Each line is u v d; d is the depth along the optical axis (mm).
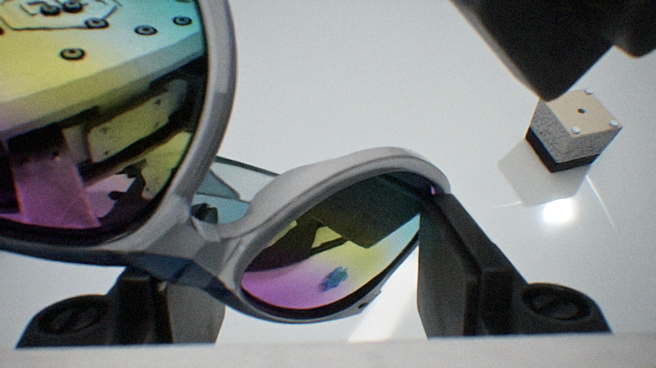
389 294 461
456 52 706
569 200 539
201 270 78
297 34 722
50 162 56
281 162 562
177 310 79
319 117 611
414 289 465
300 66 674
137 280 72
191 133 63
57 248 62
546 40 51
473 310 76
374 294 131
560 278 477
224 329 435
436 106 631
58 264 470
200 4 54
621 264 489
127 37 52
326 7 771
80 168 58
